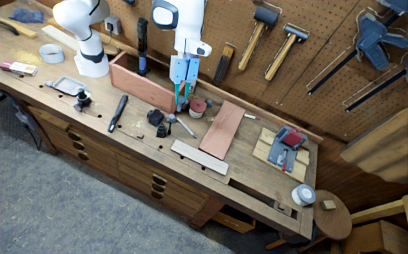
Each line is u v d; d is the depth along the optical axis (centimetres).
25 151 180.3
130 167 139.5
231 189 104.4
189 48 73.6
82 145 146.1
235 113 130.5
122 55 117.6
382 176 129.1
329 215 137.6
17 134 186.8
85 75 124.5
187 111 125.7
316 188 174.5
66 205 164.4
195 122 122.5
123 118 113.8
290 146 122.8
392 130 106.1
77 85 118.6
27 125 145.3
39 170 174.3
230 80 130.1
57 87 115.5
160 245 162.9
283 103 126.7
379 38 83.3
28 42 129.1
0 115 193.1
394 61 90.9
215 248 169.8
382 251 156.2
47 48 125.3
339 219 137.5
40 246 147.7
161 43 130.7
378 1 80.0
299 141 114.8
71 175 177.3
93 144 136.7
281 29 98.8
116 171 156.5
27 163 175.3
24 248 145.5
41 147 184.8
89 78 123.9
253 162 115.8
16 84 111.4
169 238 166.9
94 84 122.2
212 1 102.0
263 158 116.4
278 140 123.4
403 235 159.2
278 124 134.9
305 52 101.7
